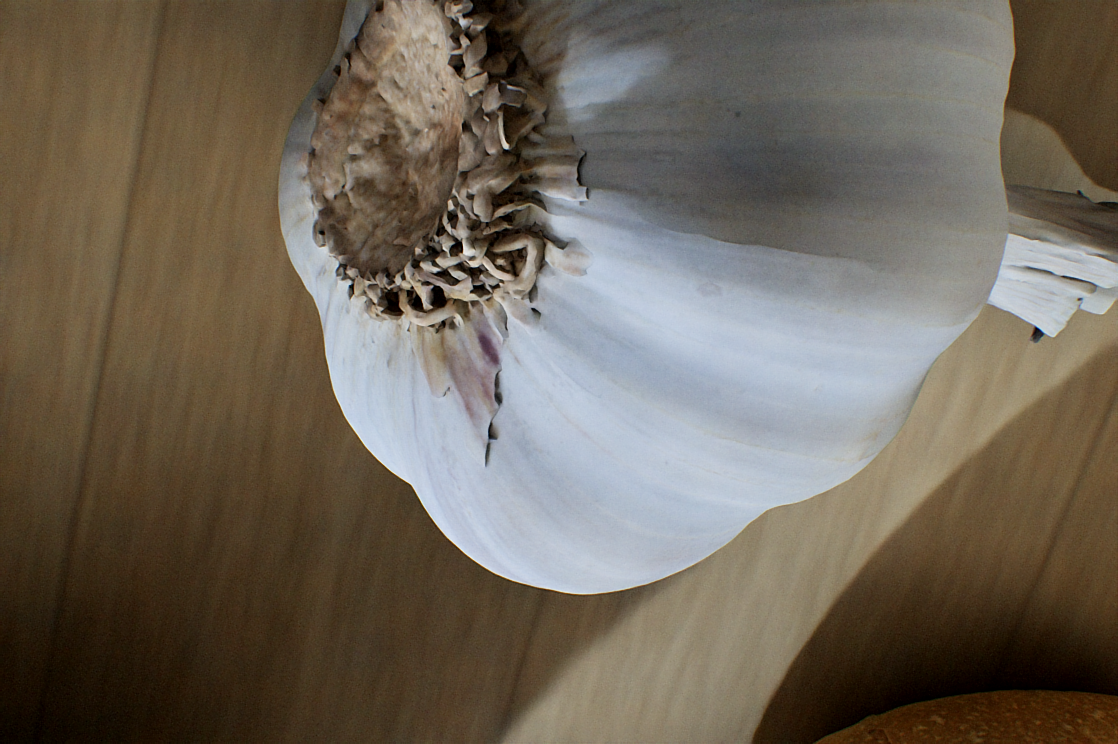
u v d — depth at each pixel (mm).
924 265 157
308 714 238
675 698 236
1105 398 218
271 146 207
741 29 153
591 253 155
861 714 237
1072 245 198
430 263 159
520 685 236
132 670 236
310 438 222
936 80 158
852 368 160
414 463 169
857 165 154
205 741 240
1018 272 200
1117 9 199
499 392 162
